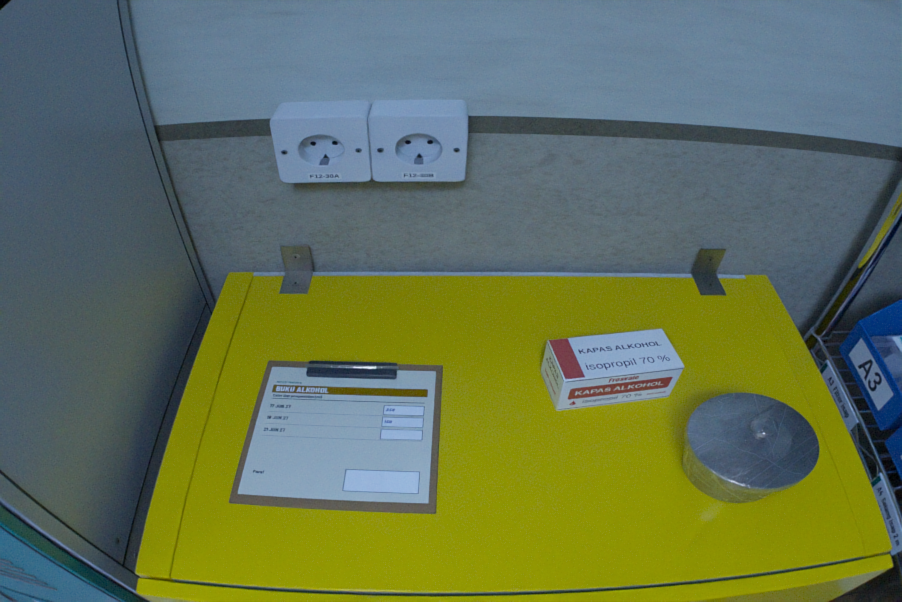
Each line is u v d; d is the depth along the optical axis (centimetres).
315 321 66.8
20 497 34.8
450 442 55.5
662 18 49.8
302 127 54.5
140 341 56.2
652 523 49.4
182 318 66.7
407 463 53.4
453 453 54.6
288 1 48.0
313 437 55.1
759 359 63.8
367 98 56.5
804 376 62.0
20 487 35.0
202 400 58.1
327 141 57.7
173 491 50.3
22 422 36.5
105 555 45.1
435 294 70.5
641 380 56.5
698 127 59.2
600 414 58.2
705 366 63.0
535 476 53.0
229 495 50.4
